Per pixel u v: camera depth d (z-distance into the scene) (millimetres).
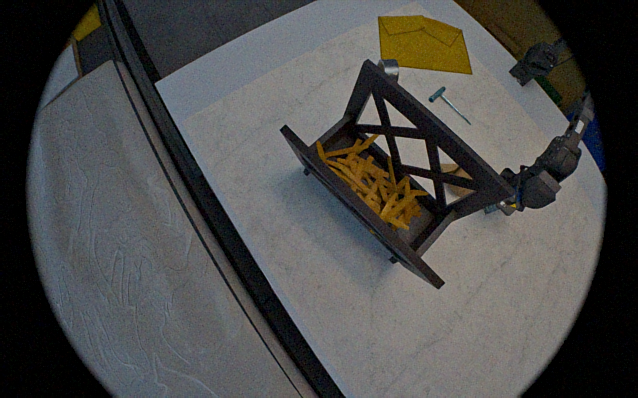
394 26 962
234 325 738
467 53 940
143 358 689
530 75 855
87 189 824
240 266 1150
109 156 864
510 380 642
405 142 834
